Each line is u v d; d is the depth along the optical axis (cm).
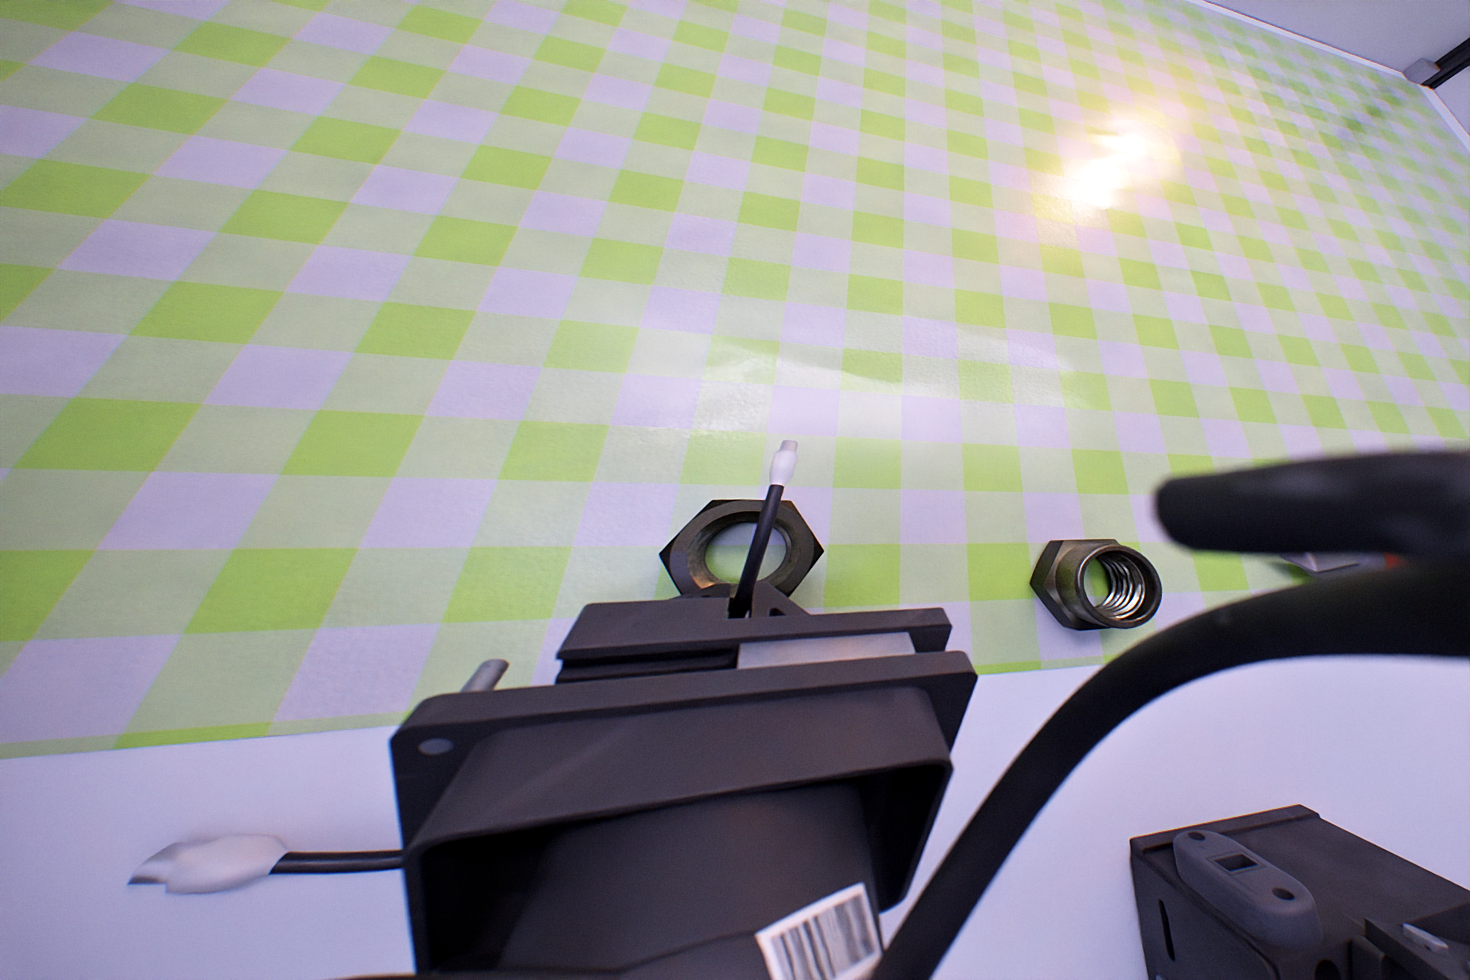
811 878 7.6
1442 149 68.1
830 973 6.6
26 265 18.9
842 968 6.8
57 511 16.2
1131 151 45.0
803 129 34.2
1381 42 74.2
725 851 7.6
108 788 14.1
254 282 20.7
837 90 37.2
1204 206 44.3
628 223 27.0
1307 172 53.2
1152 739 22.7
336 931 14.1
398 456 19.5
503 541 19.2
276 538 17.4
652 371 23.8
